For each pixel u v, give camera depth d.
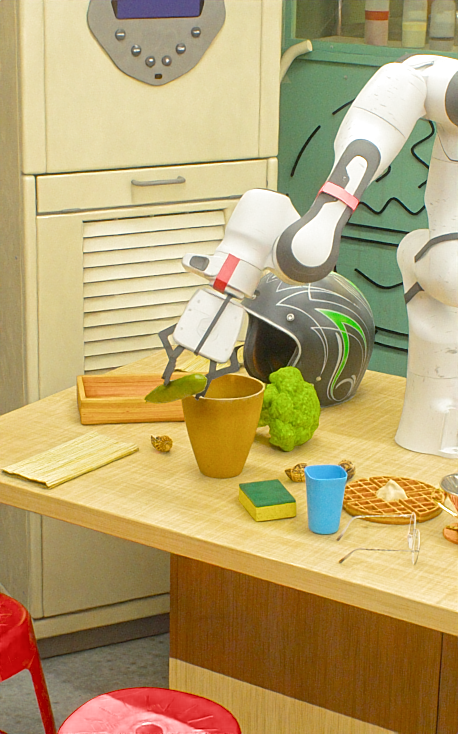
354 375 3.178
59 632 3.718
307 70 4.098
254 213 2.645
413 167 4.000
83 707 2.622
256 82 3.556
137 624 3.830
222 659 3.003
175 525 2.608
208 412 2.737
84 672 3.685
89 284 3.519
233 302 2.645
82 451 2.903
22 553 3.684
